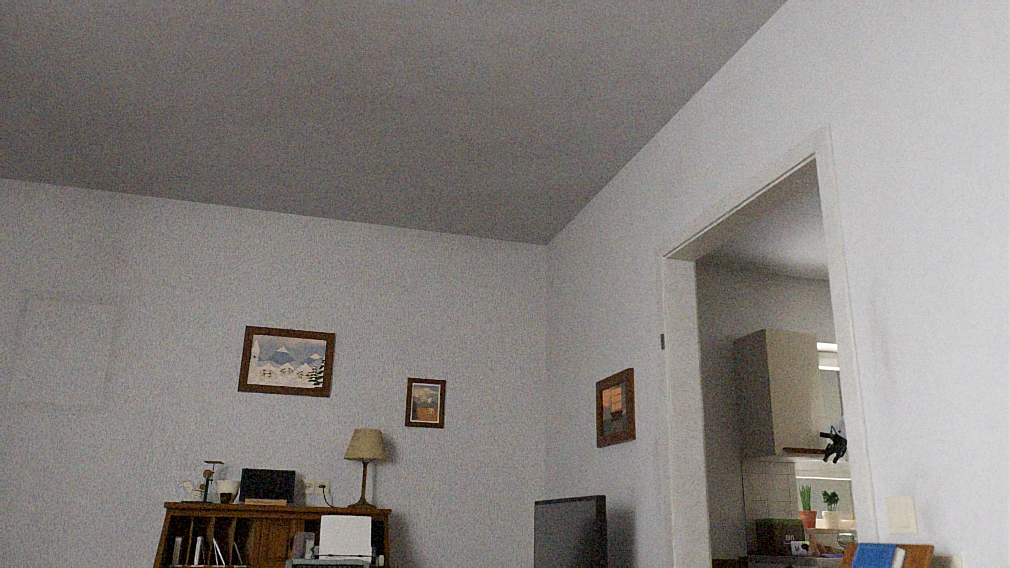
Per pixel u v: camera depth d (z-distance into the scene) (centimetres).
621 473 322.7
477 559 391.9
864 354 193.9
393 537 383.9
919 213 181.5
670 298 300.1
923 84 184.6
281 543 348.1
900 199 187.8
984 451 158.0
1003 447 154.0
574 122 317.7
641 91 294.4
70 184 387.5
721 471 442.8
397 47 271.2
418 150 344.2
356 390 399.7
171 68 287.0
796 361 438.9
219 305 393.2
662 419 290.1
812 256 460.9
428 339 418.0
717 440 447.7
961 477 162.7
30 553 340.7
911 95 187.9
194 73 289.8
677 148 305.1
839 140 211.8
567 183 373.0
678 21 253.9
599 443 342.6
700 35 260.7
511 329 432.7
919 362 176.8
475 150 343.0
